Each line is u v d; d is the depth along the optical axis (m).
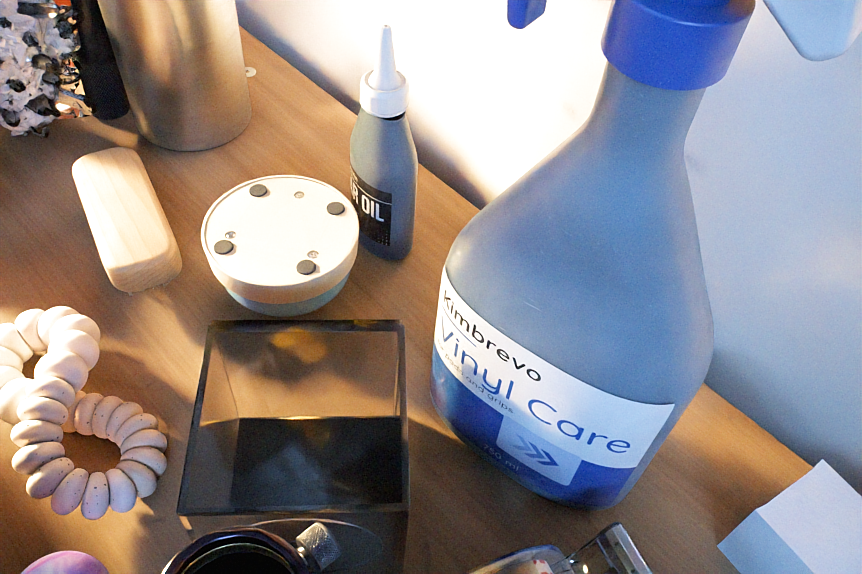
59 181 0.436
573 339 0.245
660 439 0.276
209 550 0.181
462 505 0.326
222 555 0.187
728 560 0.319
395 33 0.492
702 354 0.246
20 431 0.294
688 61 0.174
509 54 0.423
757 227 0.359
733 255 0.379
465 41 0.445
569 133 0.420
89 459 0.328
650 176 0.205
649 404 0.250
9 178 0.435
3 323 0.370
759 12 0.304
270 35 0.620
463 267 0.267
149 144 0.461
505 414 0.297
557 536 0.321
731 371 0.423
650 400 0.249
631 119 0.193
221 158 0.458
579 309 0.239
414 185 0.375
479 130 0.479
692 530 0.326
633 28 0.174
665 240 0.216
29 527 0.308
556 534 0.321
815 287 0.352
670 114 0.190
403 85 0.342
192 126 0.444
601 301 0.233
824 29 0.152
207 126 0.448
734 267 0.382
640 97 0.187
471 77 0.458
